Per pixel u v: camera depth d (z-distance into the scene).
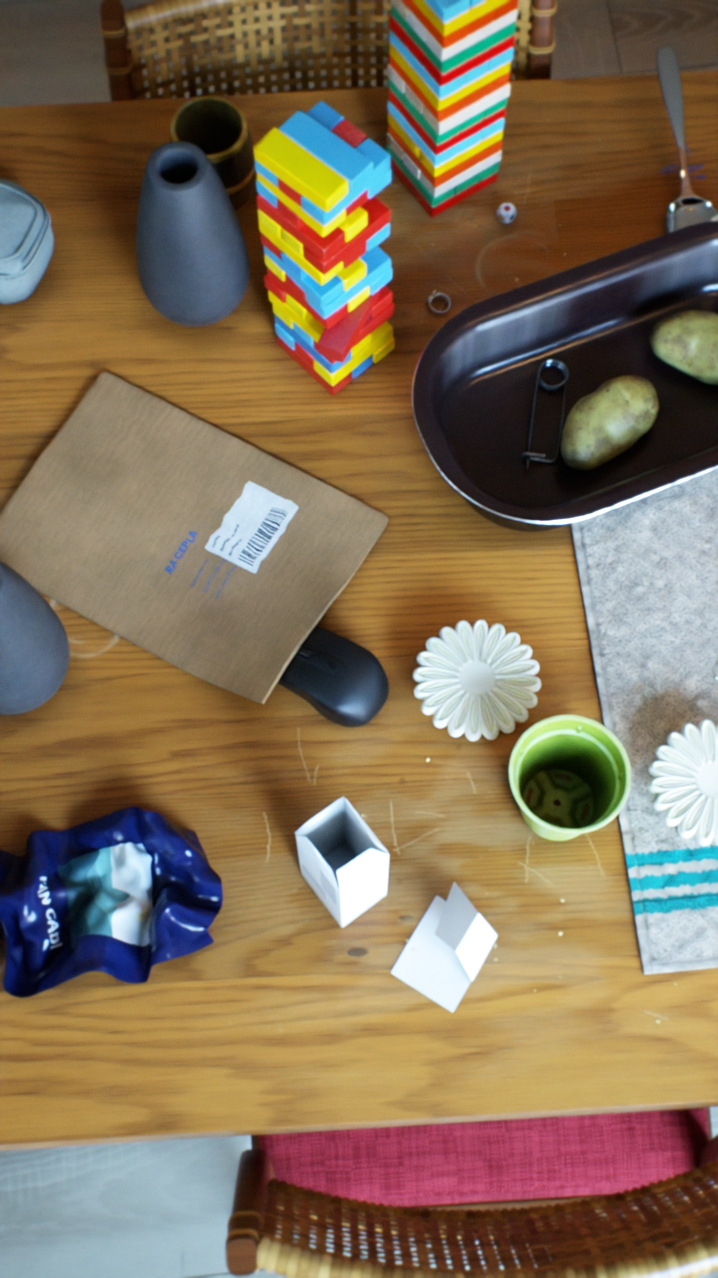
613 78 1.611
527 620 1.402
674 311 1.504
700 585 1.408
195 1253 1.933
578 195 1.561
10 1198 1.957
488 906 1.311
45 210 1.478
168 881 1.315
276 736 1.365
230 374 1.492
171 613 1.401
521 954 1.297
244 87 1.687
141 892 1.301
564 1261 1.215
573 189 1.564
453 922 1.276
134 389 1.482
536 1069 1.265
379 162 1.264
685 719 1.364
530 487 1.439
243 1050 1.271
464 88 1.410
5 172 1.574
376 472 1.455
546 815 1.334
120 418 1.471
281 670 1.356
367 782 1.350
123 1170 1.968
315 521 1.432
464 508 1.441
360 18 1.643
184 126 1.516
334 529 1.429
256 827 1.336
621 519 1.432
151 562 1.419
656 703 1.369
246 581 1.409
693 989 1.286
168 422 1.469
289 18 1.638
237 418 1.475
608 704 1.369
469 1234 1.290
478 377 1.477
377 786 1.349
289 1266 1.180
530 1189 1.529
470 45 1.365
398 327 1.509
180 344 1.504
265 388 1.487
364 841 1.253
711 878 1.314
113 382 1.484
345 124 1.277
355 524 1.431
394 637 1.397
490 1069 1.265
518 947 1.299
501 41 1.385
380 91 1.607
